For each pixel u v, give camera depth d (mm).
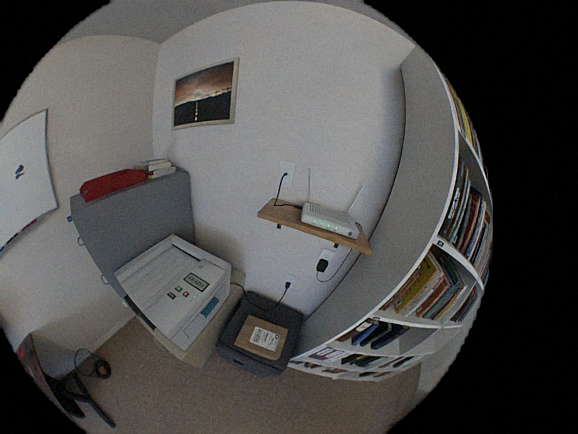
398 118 209
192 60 452
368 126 306
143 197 589
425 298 158
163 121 745
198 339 544
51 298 343
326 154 445
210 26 279
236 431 303
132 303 446
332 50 196
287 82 372
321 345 457
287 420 363
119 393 359
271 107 457
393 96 172
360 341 374
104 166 626
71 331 436
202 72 472
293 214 495
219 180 745
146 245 680
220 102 528
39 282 271
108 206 442
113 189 492
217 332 802
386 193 366
